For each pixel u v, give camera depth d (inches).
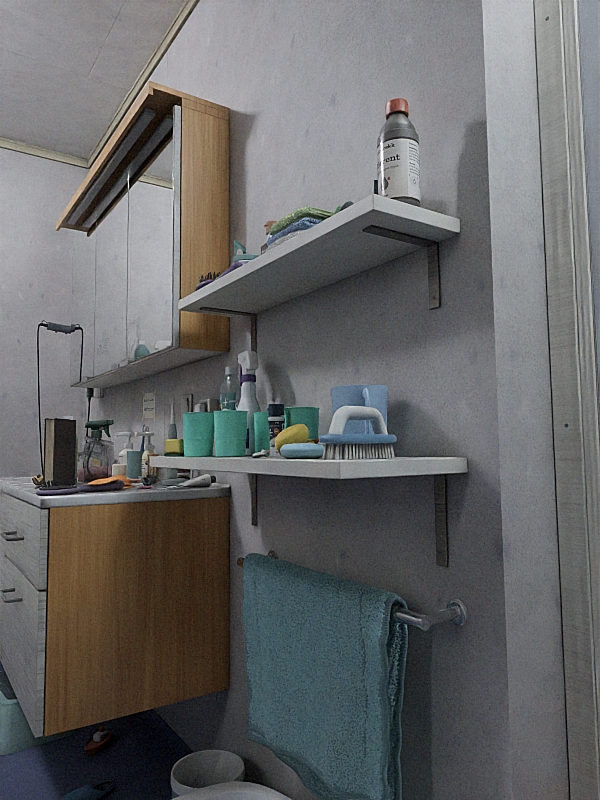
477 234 37.40
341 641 40.63
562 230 38.49
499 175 37.43
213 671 61.86
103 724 81.93
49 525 54.15
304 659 43.99
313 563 50.99
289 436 41.25
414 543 41.01
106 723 82.22
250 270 46.75
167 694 58.99
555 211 38.91
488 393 36.24
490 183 36.86
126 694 56.79
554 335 38.67
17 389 112.19
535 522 36.85
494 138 37.43
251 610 50.76
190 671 60.48
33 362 114.11
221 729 64.19
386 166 37.84
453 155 39.33
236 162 66.21
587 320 36.96
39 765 71.48
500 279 36.71
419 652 40.24
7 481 80.57
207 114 66.39
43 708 52.81
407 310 42.44
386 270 44.49
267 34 61.30
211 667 61.77
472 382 37.30
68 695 53.94
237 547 62.66
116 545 57.31
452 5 39.90
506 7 39.19
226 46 69.52
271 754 55.52
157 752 74.25
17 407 111.96
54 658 53.52
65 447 69.51
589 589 36.11
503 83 38.38
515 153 38.54
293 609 45.32
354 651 39.14
